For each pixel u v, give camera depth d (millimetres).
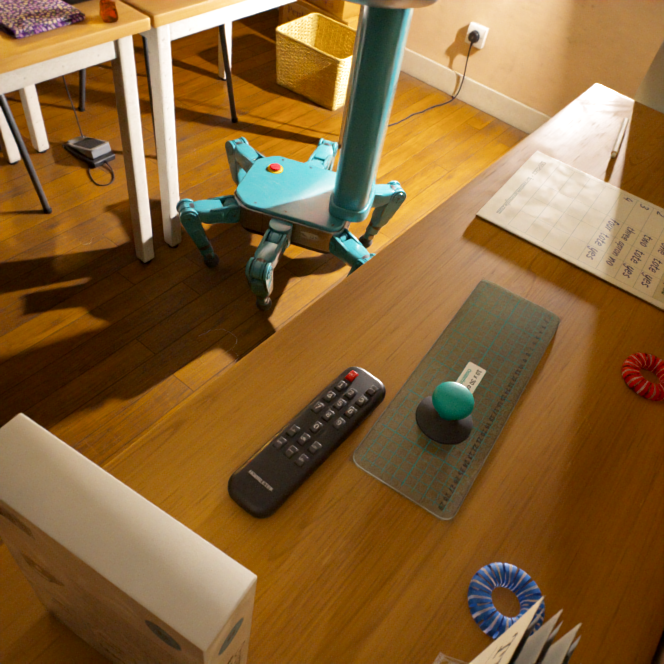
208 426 539
